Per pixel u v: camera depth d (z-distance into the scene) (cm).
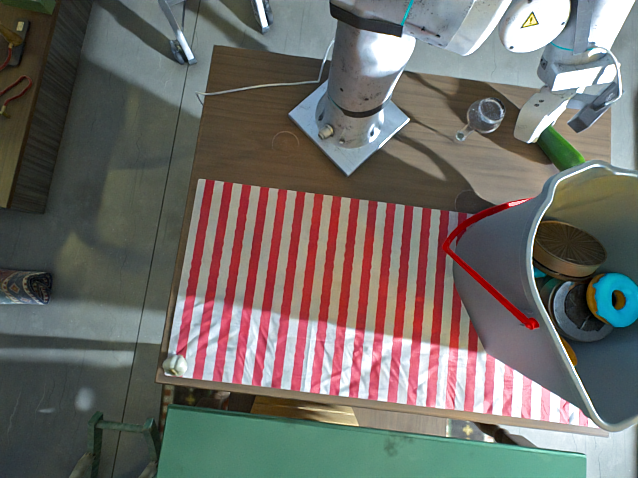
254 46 158.4
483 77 160.1
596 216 59.6
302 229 71.3
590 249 59.9
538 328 46.1
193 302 68.7
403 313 69.8
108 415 136.0
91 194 147.1
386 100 58.9
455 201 73.3
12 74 132.1
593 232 62.5
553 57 58.0
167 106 153.3
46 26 135.1
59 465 133.1
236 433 67.8
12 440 133.7
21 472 132.3
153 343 140.0
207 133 73.5
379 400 67.4
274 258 70.4
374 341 68.8
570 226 64.6
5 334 138.7
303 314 69.1
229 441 67.5
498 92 76.9
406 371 68.3
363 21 39.4
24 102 130.8
